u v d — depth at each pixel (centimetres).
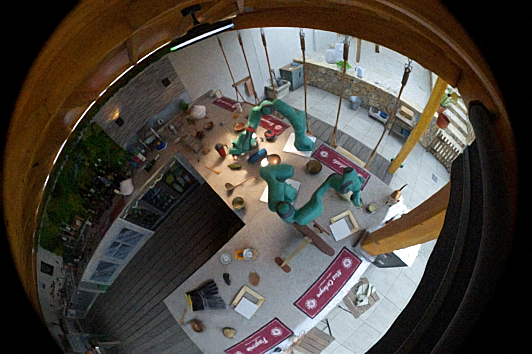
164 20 82.1
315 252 117.5
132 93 164.6
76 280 135.3
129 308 188.1
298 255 119.3
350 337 125.9
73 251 168.6
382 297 142.3
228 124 208.8
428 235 40.3
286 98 361.2
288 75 335.7
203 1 53.6
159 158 210.3
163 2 15.8
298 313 96.6
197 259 223.6
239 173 166.7
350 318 141.9
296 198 142.2
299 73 333.5
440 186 180.8
